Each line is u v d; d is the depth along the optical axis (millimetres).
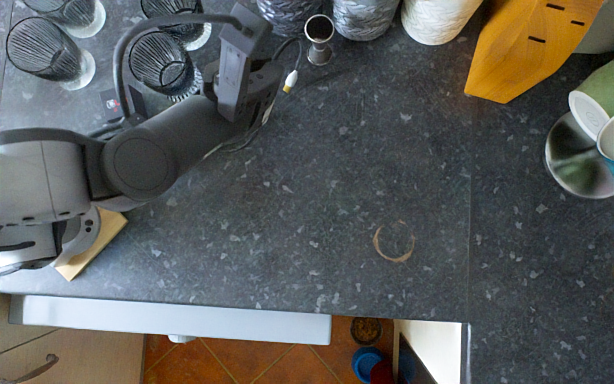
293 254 671
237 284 668
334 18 676
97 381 1116
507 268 664
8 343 782
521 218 671
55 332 922
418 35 678
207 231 676
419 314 660
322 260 669
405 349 1175
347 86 694
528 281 662
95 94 698
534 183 676
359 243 671
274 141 687
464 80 692
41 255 546
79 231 646
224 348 1545
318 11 665
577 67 691
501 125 685
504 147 681
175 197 681
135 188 351
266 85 474
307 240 672
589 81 533
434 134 685
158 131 386
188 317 728
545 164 670
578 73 690
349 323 1547
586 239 667
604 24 595
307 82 695
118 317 729
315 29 638
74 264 663
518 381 649
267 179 682
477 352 654
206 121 422
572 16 482
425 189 677
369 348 1517
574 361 650
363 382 1528
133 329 727
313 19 614
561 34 495
